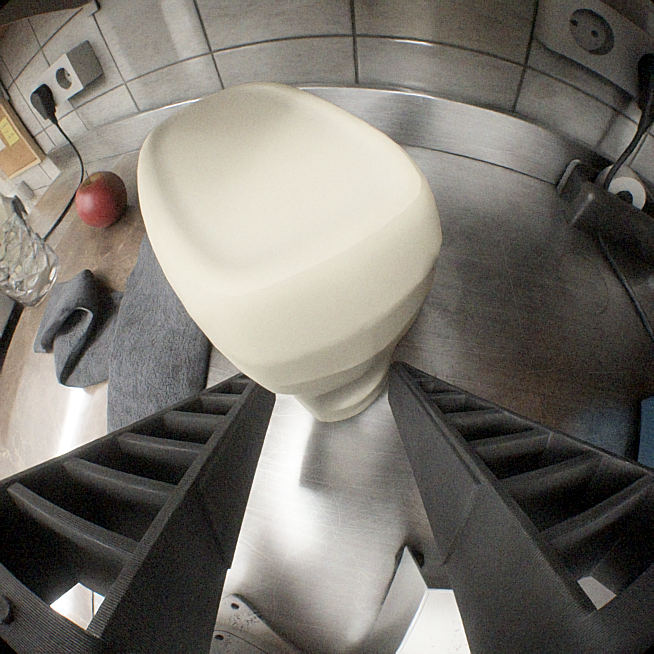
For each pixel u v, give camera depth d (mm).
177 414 60
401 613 80
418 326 179
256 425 76
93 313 172
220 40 185
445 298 185
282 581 124
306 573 125
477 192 222
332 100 228
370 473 147
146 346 177
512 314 175
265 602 117
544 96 159
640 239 163
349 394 96
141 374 168
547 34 89
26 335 212
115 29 145
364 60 193
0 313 203
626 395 139
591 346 159
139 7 126
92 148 322
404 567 108
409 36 159
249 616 109
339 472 149
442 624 71
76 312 191
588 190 164
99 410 172
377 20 151
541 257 191
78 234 262
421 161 243
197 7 144
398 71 196
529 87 159
